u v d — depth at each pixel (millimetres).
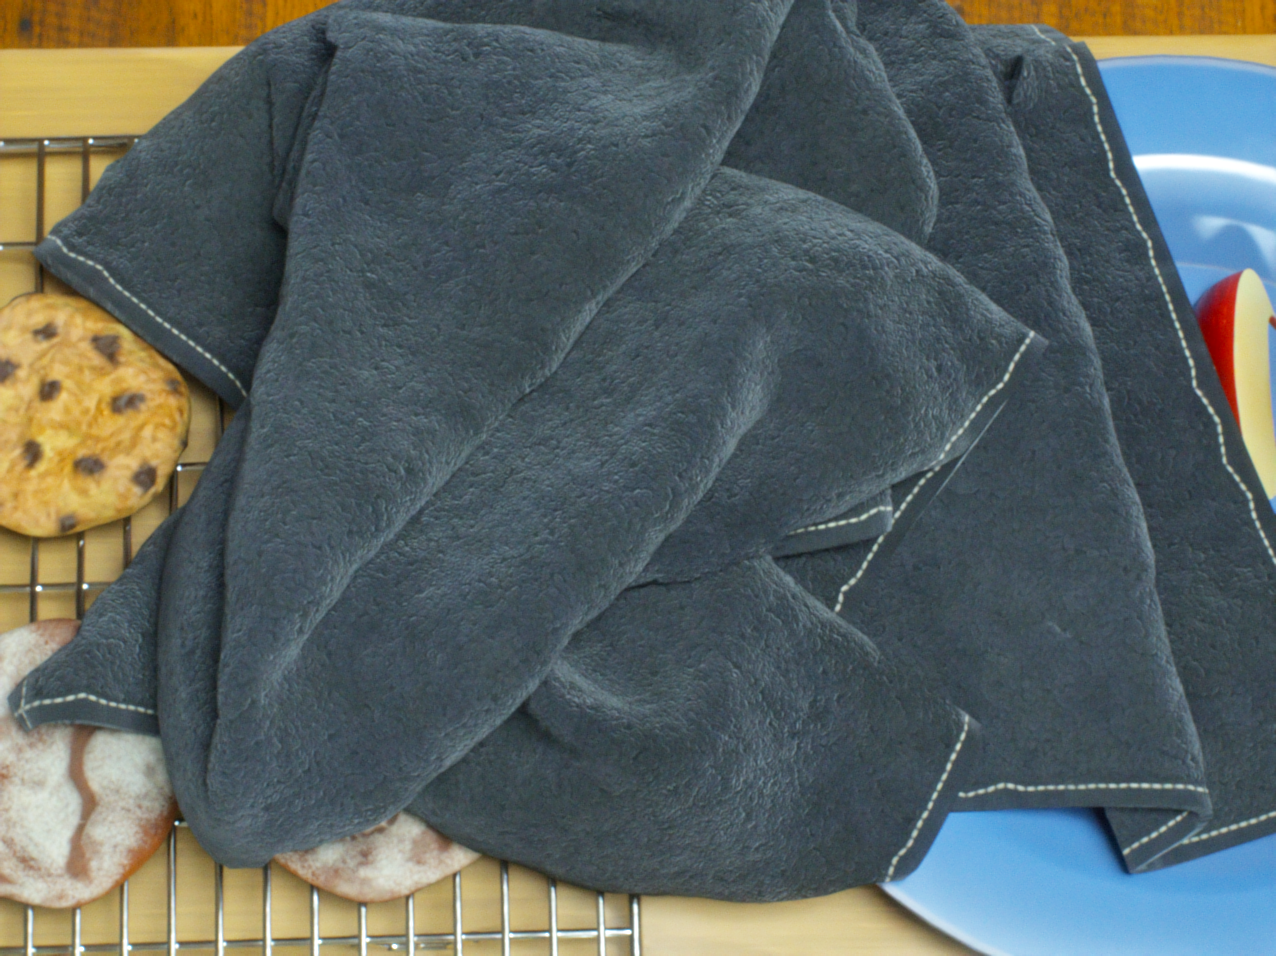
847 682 855
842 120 883
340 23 882
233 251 902
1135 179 910
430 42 879
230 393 889
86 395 891
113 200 908
